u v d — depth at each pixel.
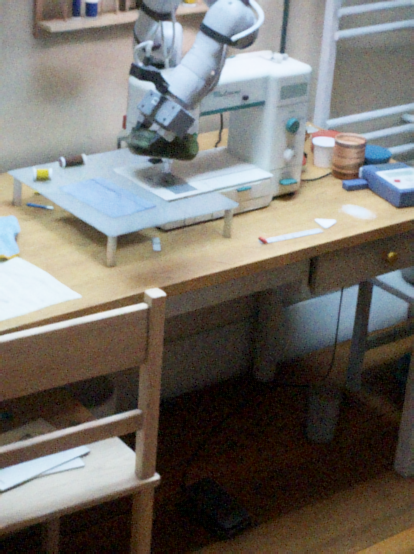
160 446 3.542
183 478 3.418
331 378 3.918
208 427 3.639
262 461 3.510
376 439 3.640
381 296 4.152
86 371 2.423
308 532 3.249
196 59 2.500
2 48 3.017
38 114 3.144
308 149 3.390
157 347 2.484
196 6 3.222
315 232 2.927
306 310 3.965
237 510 3.234
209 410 3.717
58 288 2.607
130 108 2.872
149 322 2.456
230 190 2.946
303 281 2.960
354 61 3.706
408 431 3.433
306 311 3.967
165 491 3.362
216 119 3.484
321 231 2.934
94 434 2.495
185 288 2.693
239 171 3.017
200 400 3.762
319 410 3.755
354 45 3.682
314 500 3.369
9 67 3.047
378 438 3.645
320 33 3.588
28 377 2.357
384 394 3.856
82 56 3.155
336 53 3.652
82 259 2.736
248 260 2.783
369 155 3.257
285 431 3.646
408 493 3.423
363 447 3.600
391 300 4.189
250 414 3.713
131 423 2.534
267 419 3.695
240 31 2.501
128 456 2.671
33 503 2.511
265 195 3.017
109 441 2.714
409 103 3.909
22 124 3.128
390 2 3.582
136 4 3.132
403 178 3.124
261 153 3.028
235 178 2.979
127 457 2.667
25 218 2.900
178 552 3.148
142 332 2.459
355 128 3.813
